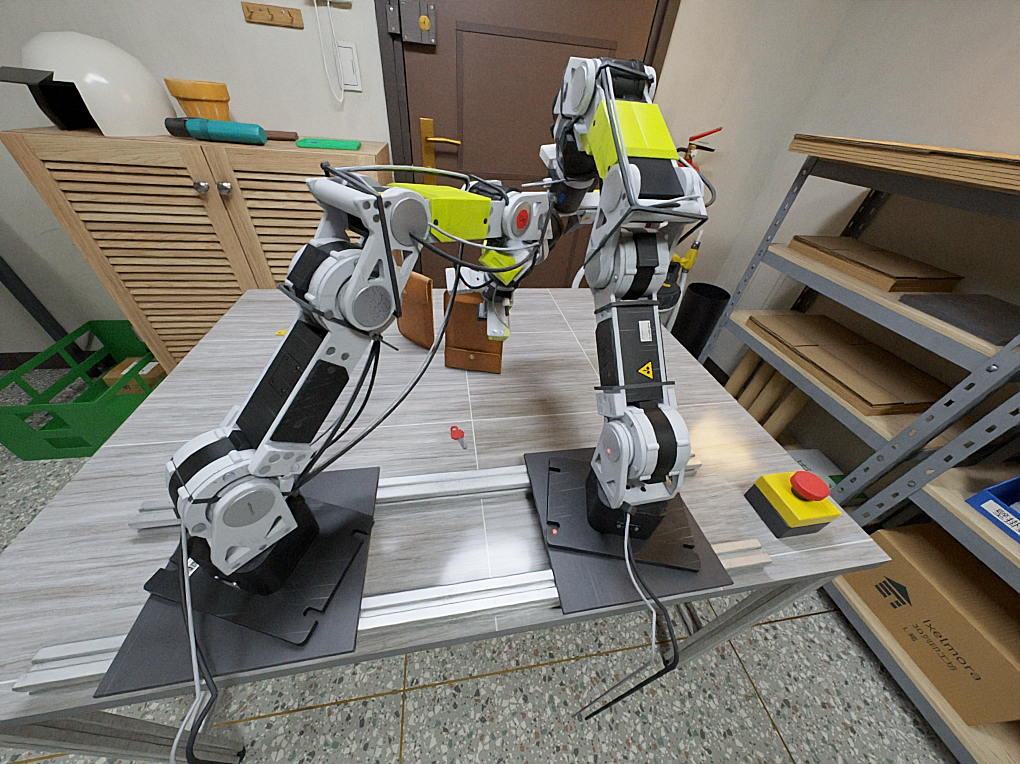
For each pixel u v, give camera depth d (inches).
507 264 15.83
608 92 12.97
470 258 61.97
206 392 23.85
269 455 10.95
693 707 33.59
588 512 16.72
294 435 11.57
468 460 21.06
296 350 11.59
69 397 58.21
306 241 43.49
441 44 43.80
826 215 51.58
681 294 57.05
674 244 13.97
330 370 11.50
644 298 15.14
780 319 48.91
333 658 13.36
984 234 36.62
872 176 34.74
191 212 39.67
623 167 11.89
